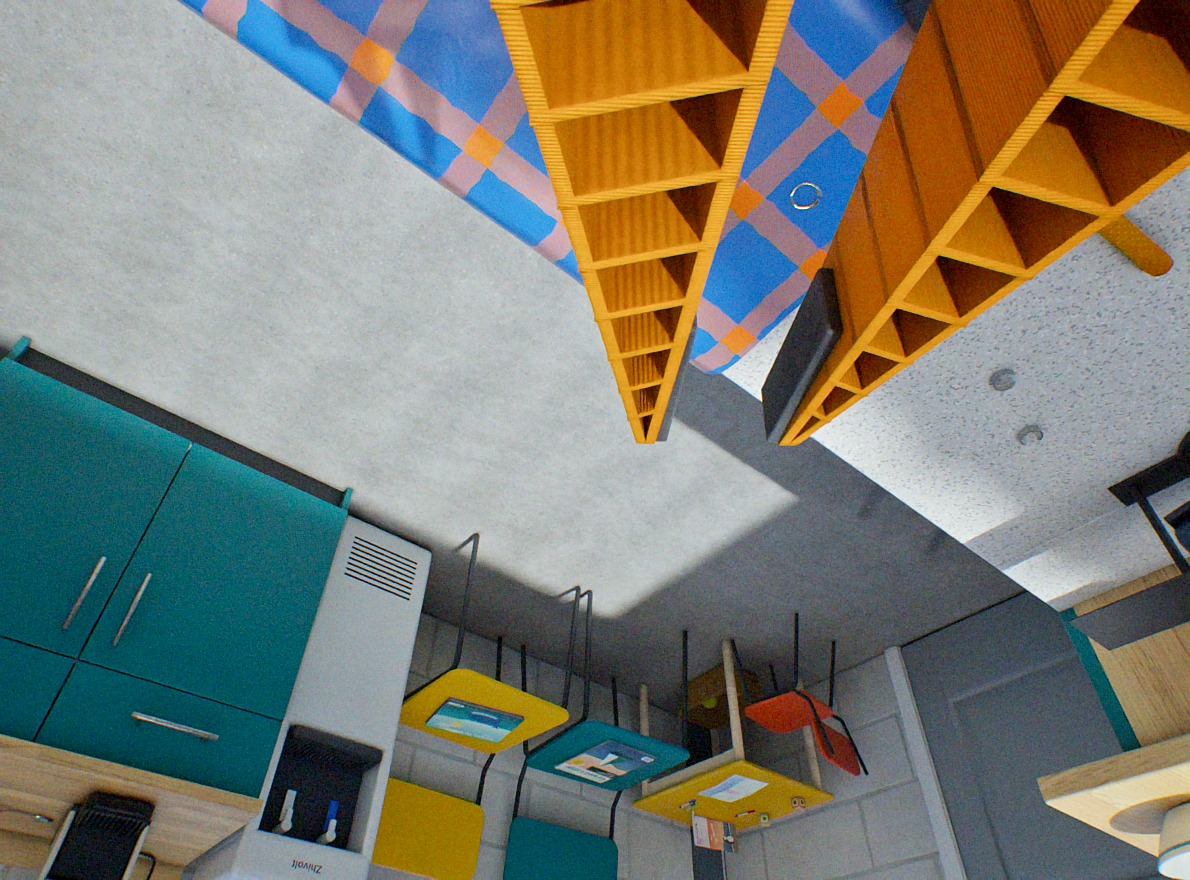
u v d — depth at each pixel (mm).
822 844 2648
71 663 1491
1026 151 66
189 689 1604
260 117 1418
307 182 1510
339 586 2093
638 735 2298
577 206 66
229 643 1708
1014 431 685
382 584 2186
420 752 2373
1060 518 773
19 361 1795
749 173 514
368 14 446
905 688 2651
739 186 521
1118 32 59
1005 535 795
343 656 1989
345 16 446
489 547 2378
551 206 528
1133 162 65
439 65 465
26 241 1620
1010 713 2350
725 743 3211
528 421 1976
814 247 554
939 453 708
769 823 2705
